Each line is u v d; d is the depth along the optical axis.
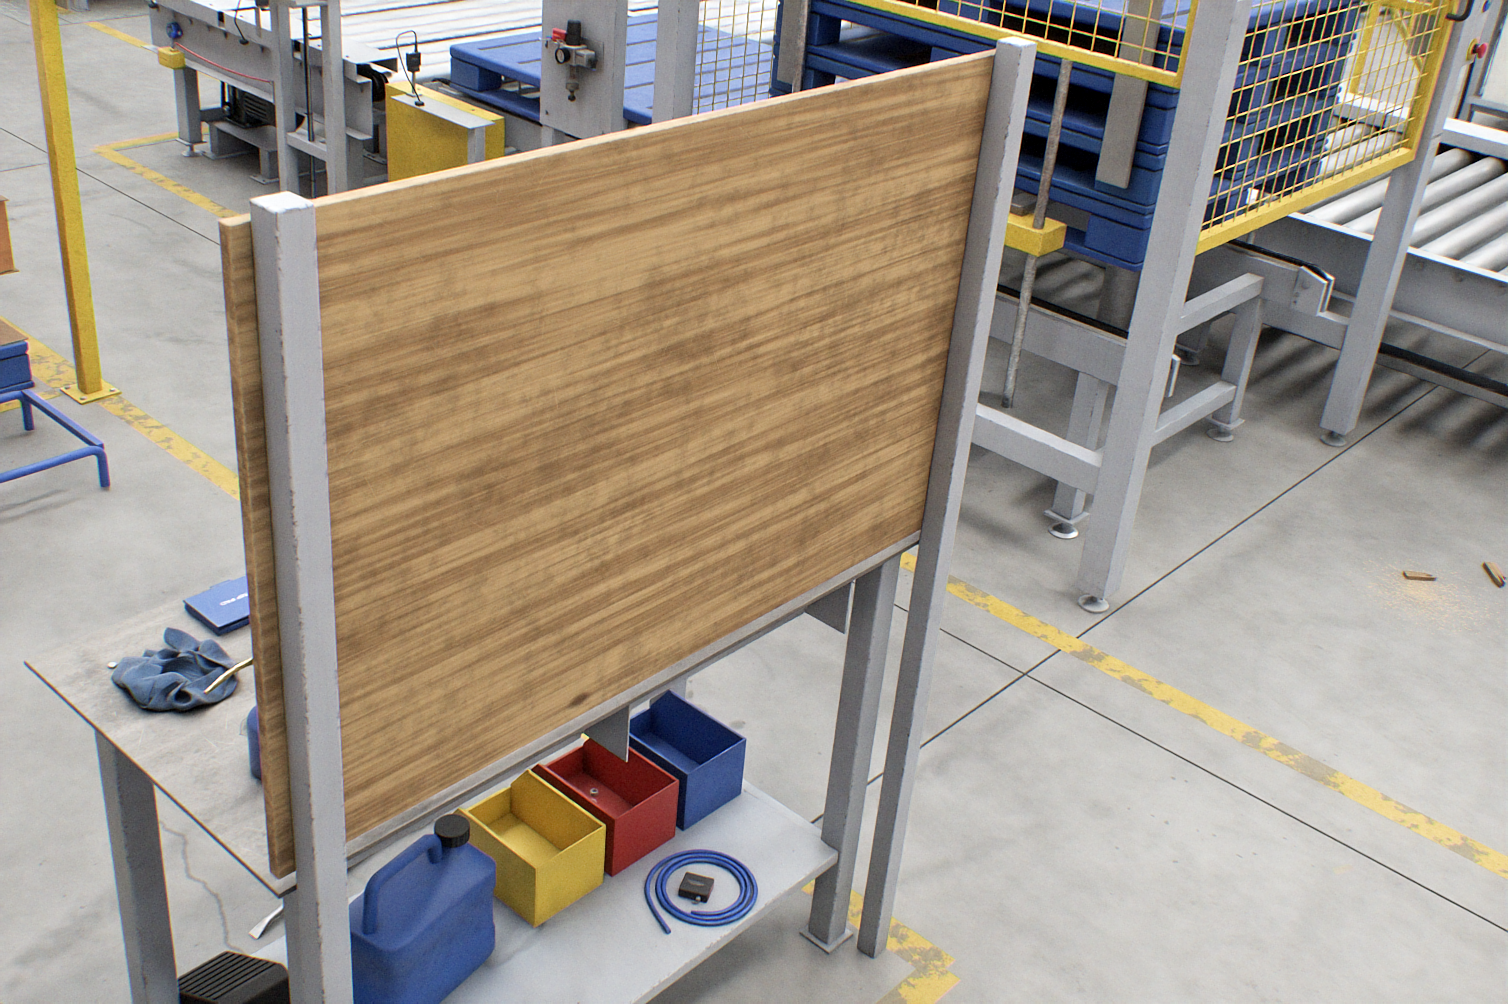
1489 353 5.636
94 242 5.521
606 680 2.000
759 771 3.290
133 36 7.917
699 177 1.771
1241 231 3.724
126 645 2.075
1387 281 4.589
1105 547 3.829
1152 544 4.250
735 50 5.558
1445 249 4.743
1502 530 4.476
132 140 6.511
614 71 4.433
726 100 4.576
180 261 5.433
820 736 3.409
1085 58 3.501
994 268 2.247
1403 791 3.401
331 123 5.434
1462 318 4.667
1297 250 4.946
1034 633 3.825
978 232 2.217
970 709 3.537
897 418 2.284
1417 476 4.733
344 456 1.541
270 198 1.357
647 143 1.689
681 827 2.776
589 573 1.893
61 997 2.636
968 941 2.911
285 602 1.533
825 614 2.541
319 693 1.580
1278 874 3.138
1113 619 3.909
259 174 6.247
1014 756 3.401
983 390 5.026
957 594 3.952
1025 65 2.106
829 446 2.178
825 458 2.182
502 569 1.774
